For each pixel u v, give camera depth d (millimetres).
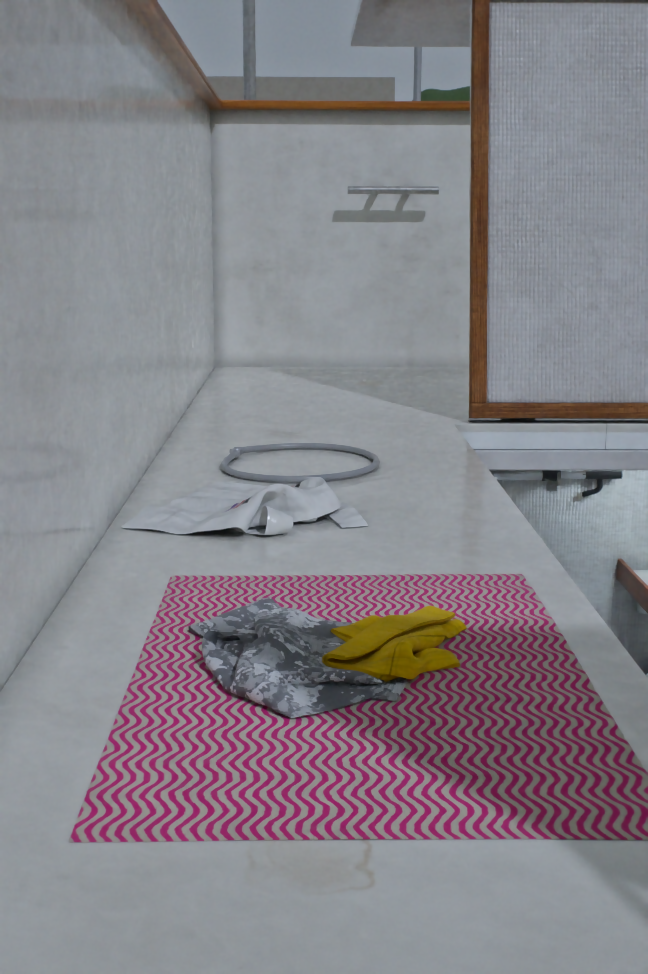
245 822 836
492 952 688
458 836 818
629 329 2584
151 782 896
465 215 3545
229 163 3500
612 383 2589
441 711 1031
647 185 2570
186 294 2761
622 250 2576
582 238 2573
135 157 1934
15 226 1135
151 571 1453
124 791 882
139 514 1704
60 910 729
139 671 1121
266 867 779
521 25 2549
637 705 1047
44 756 942
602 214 2571
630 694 1072
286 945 694
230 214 3534
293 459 2166
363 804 862
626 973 669
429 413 2717
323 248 3561
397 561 1501
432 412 2732
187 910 730
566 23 2550
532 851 800
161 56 2282
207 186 3351
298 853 796
